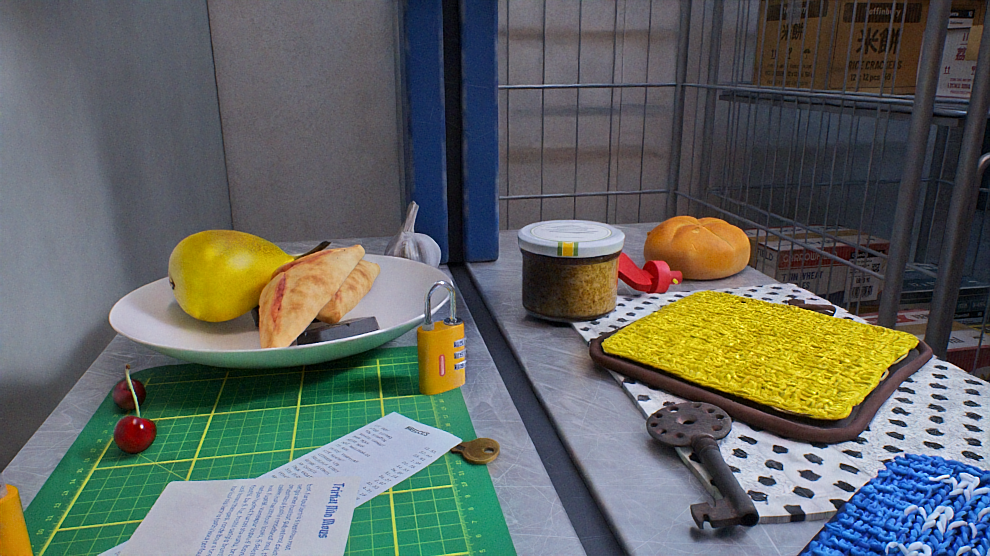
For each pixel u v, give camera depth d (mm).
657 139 1784
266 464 365
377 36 1592
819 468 354
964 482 307
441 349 432
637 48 1706
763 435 385
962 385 438
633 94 1738
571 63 1688
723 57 1752
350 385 452
